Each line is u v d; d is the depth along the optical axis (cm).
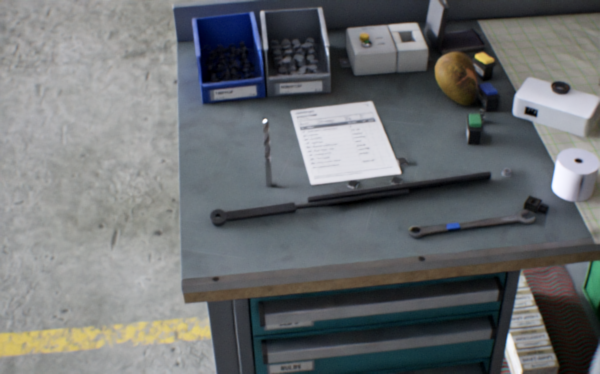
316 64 169.5
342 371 151.3
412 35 172.9
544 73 169.1
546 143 152.3
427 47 168.5
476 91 160.2
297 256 133.6
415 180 146.2
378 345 143.4
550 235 134.9
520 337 199.8
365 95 165.4
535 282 222.9
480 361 153.7
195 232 138.5
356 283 133.1
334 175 147.7
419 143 153.7
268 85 164.5
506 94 164.2
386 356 150.0
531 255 133.1
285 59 168.7
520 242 134.0
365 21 183.9
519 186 144.0
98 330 239.9
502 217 137.7
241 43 175.0
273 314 136.5
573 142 152.2
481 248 133.4
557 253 133.5
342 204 142.3
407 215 139.7
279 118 160.8
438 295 138.1
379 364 151.2
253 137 156.7
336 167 149.3
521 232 135.7
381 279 133.2
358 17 183.1
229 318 141.1
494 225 137.1
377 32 172.9
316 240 136.2
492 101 158.7
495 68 171.1
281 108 163.1
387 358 150.4
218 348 145.3
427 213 139.9
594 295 213.5
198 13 179.0
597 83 166.0
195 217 141.2
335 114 160.9
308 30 176.9
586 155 140.1
